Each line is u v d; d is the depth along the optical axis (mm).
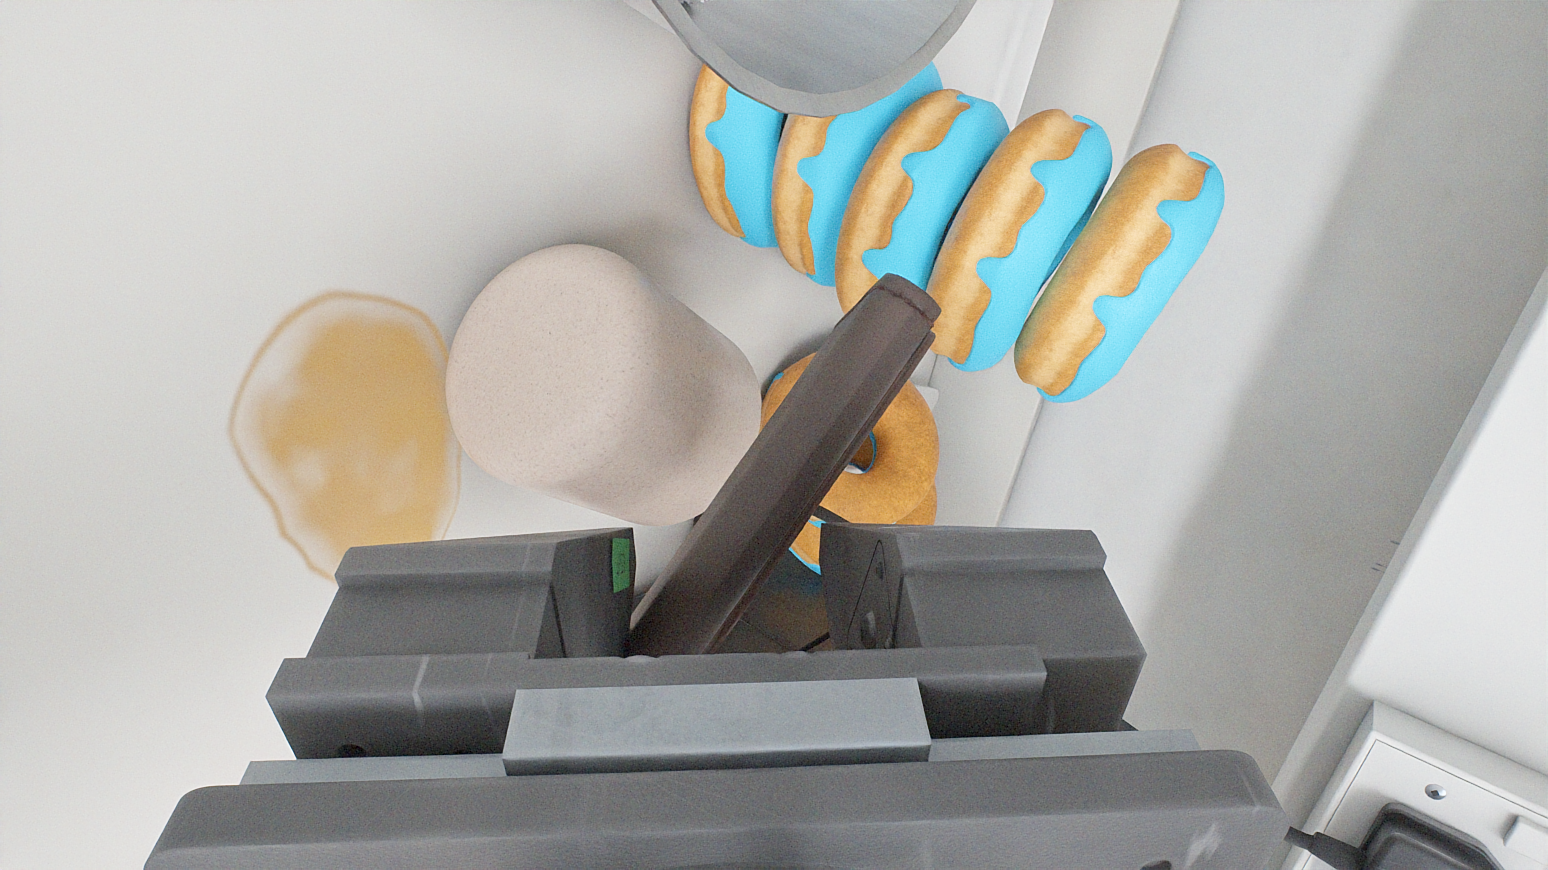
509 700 89
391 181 257
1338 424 515
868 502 438
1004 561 108
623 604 176
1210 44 522
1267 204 518
